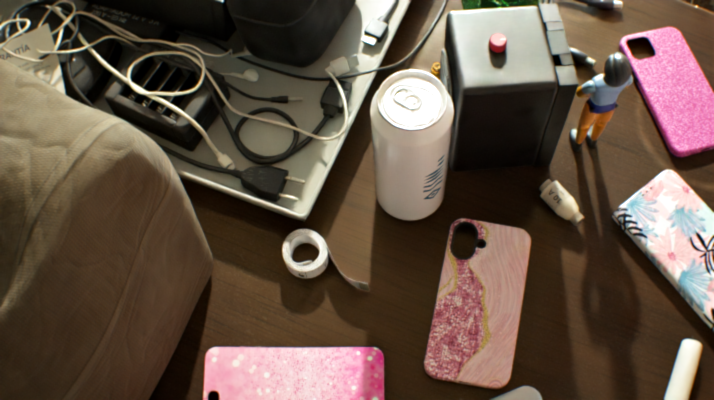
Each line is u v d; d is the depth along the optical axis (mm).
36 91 523
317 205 742
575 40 815
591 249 709
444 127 597
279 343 684
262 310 698
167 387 669
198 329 693
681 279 675
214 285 711
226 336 689
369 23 806
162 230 593
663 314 677
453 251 715
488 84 619
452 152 715
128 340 562
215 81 744
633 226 701
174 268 623
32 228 465
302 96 782
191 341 688
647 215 705
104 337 530
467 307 679
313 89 785
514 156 723
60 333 490
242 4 711
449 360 659
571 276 699
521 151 715
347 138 773
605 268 700
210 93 739
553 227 721
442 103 599
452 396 656
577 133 732
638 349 664
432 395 657
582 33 819
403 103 597
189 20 763
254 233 733
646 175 740
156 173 556
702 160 745
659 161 746
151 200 562
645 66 784
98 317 520
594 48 810
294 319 693
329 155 750
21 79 530
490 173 749
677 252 686
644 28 820
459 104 637
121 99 741
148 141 550
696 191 730
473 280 690
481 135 682
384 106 598
